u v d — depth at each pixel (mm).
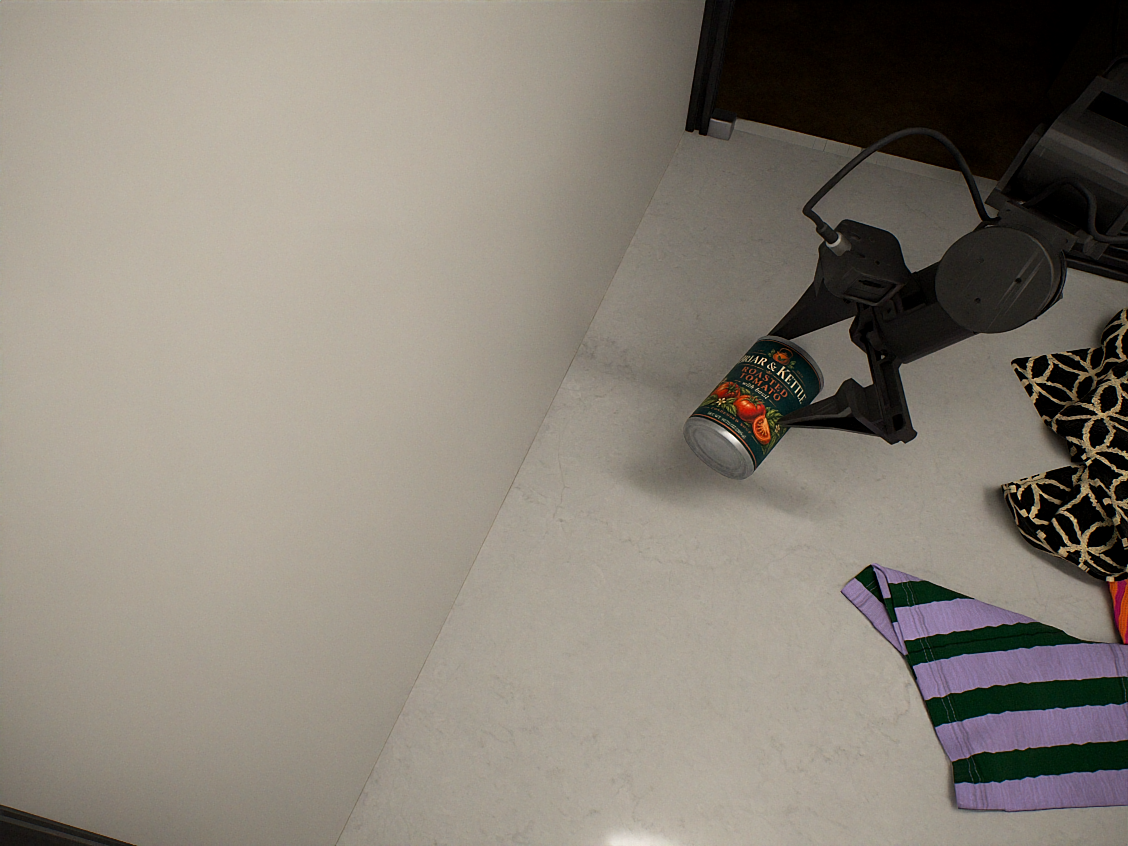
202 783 388
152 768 342
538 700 681
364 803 636
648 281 943
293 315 335
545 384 795
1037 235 477
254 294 305
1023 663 682
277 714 444
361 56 323
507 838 624
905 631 705
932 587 723
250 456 338
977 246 479
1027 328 910
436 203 431
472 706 678
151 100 231
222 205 273
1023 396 858
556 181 620
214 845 421
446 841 622
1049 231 485
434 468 562
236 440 324
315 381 369
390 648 595
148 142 235
